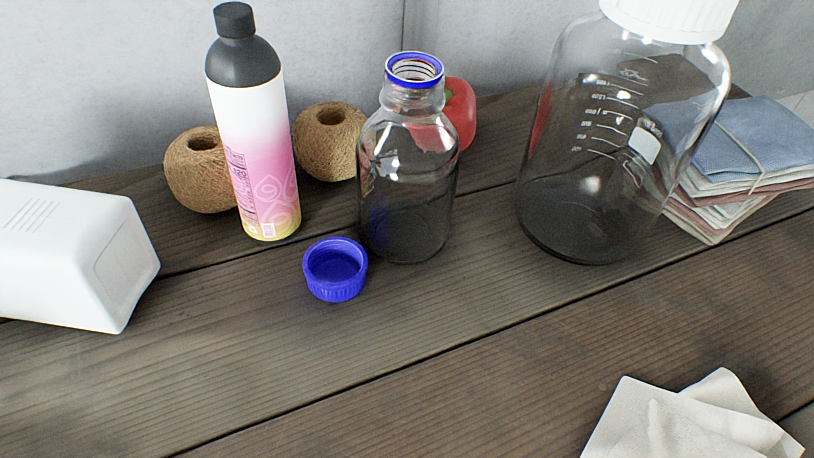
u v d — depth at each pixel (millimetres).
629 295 475
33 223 356
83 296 362
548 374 415
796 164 502
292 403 382
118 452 349
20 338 398
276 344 413
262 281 453
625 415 385
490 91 764
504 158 593
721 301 479
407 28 628
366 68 646
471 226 518
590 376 417
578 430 386
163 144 598
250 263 465
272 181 425
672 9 331
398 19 618
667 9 333
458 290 464
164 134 590
